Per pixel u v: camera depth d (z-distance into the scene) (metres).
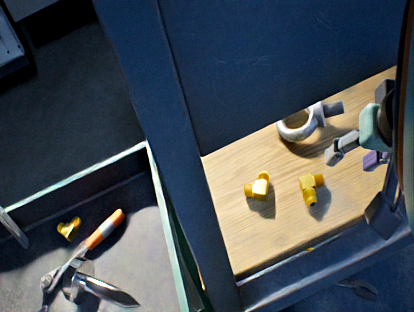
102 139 2.112
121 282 0.745
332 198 0.644
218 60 0.338
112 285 0.699
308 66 0.371
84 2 2.835
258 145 0.730
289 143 0.717
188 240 0.448
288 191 0.669
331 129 0.711
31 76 2.538
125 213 0.821
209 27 0.316
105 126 2.156
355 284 0.926
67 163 2.082
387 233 0.362
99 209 0.841
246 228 0.652
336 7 0.341
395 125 0.088
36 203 0.826
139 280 0.738
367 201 0.628
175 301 0.702
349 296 0.926
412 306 0.880
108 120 2.174
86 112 2.247
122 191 0.851
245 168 0.711
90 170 0.821
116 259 0.772
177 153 0.362
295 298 0.623
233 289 0.547
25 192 2.047
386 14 0.361
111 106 2.225
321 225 0.625
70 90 2.377
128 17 0.272
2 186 2.107
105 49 2.501
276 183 0.681
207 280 0.512
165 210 0.730
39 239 0.838
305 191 0.642
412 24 0.083
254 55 0.345
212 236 0.457
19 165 2.157
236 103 0.372
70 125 2.223
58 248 0.815
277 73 0.365
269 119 0.398
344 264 0.609
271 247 0.626
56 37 2.694
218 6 0.308
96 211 0.841
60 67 2.514
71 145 2.142
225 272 0.513
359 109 0.719
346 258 0.613
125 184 0.859
